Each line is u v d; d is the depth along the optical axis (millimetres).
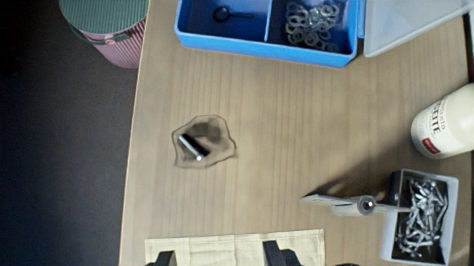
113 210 1336
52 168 1356
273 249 175
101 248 1314
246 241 500
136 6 1103
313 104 531
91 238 1319
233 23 543
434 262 489
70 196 1341
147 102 528
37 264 1298
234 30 541
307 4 550
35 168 1354
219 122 525
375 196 512
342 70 540
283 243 500
